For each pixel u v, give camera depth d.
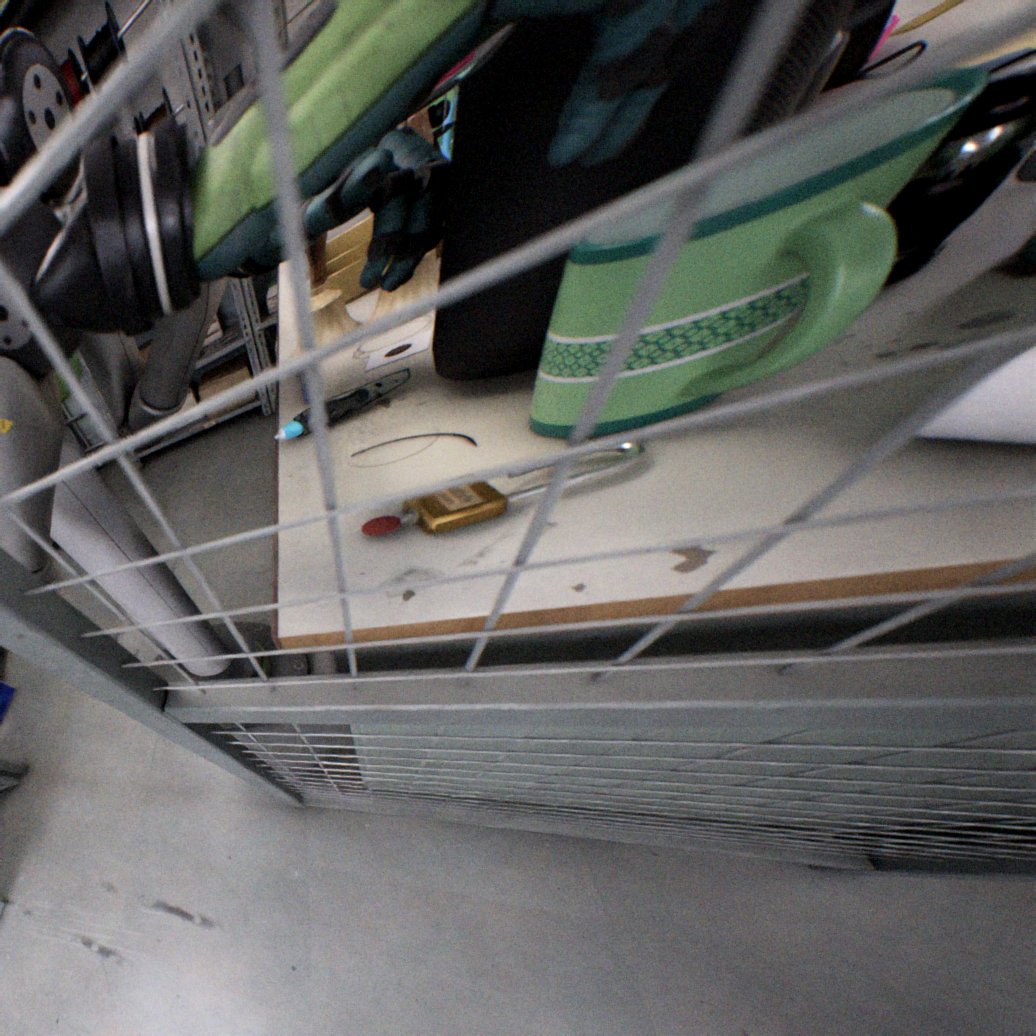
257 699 0.267
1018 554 0.126
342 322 0.446
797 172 0.161
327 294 0.431
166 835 1.058
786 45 0.148
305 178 0.128
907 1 0.318
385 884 0.776
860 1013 0.483
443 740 0.418
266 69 0.050
